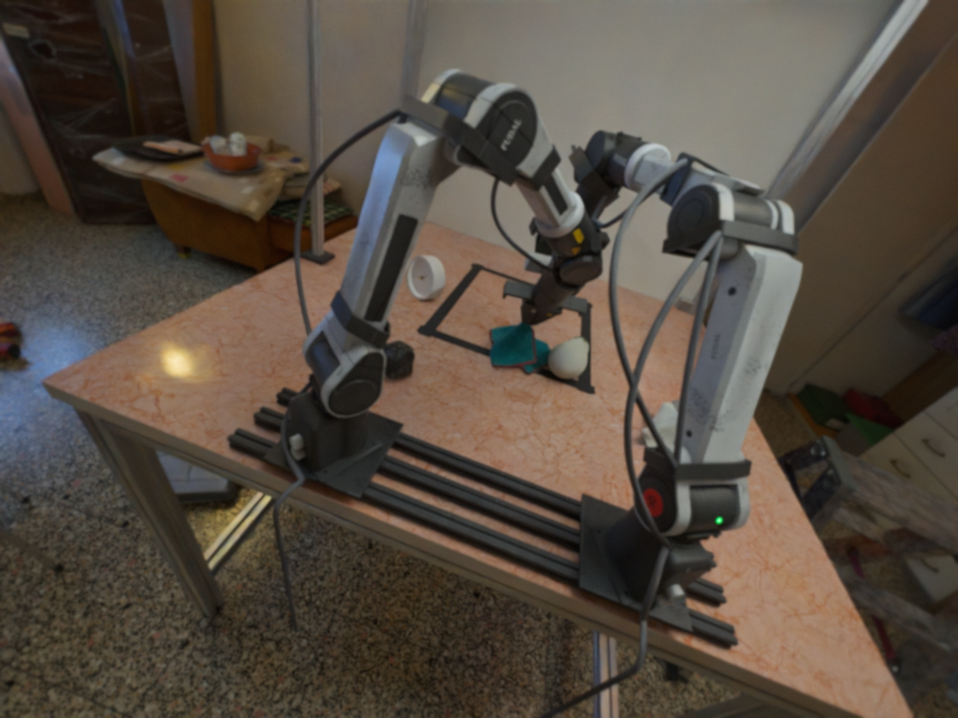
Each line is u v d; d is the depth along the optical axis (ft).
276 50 7.658
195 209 6.825
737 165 3.313
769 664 1.372
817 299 7.487
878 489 3.105
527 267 2.109
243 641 3.271
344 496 1.491
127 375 1.697
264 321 2.227
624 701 3.585
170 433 1.525
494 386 2.261
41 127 7.074
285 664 3.219
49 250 6.901
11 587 3.189
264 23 7.443
